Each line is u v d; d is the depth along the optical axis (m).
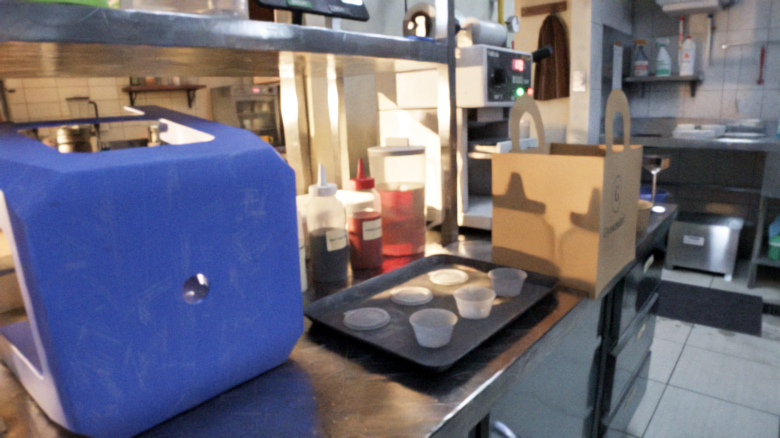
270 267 0.526
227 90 3.541
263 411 0.478
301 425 0.455
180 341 0.456
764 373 1.814
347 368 0.558
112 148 3.267
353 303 0.743
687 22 3.111
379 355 0.587
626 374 1.234
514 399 0.728
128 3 0.691
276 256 0.529
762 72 2.840
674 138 2.731
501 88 1.097
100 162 0.378
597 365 1.093
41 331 0.373
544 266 0.806
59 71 0.656
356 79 1.329
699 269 3.036
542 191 0.780
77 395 0.386
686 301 2.542
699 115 3.200
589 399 1.084
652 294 1.362
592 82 2.815
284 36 0.647
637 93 3.443
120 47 0.504
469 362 0.561
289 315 0.562
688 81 3.196
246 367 0.527
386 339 0.622
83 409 0.392
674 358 1.983
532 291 0.761
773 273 2.888
